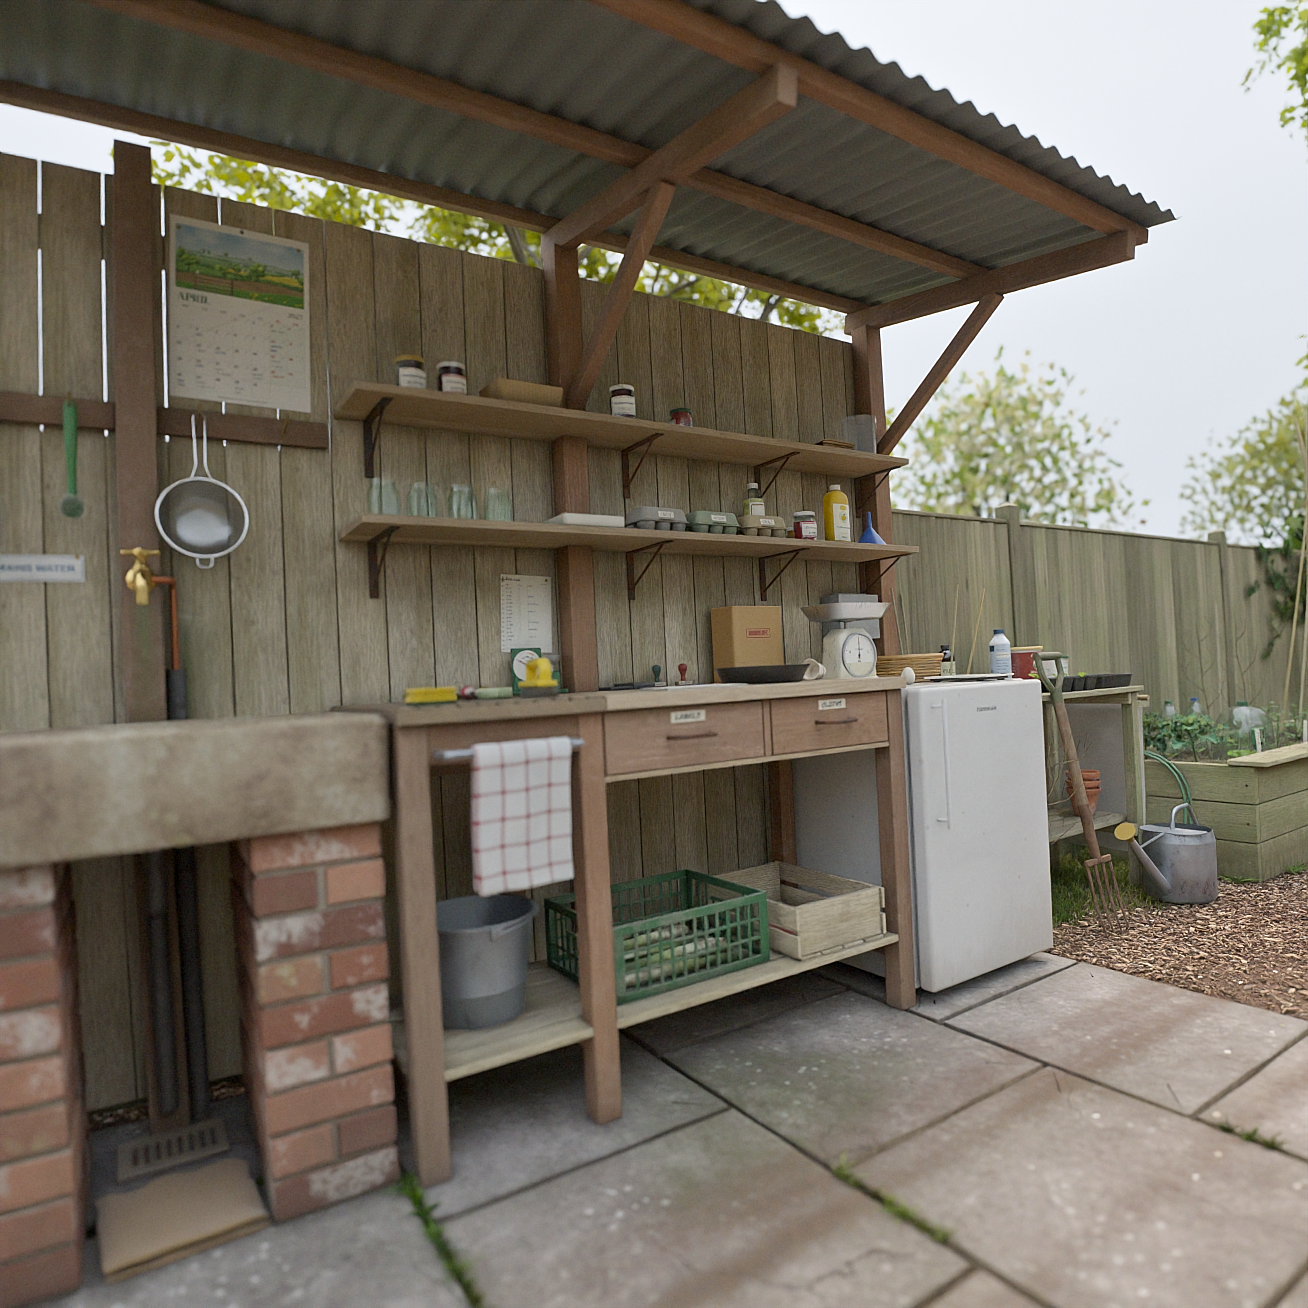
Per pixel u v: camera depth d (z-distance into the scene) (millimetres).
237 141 1899
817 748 2042
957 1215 1340
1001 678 2506
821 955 2050
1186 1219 1287
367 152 2012
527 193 2194
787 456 2594
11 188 1674
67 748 1232
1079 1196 1367
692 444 2420
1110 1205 1338
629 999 1812
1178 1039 1908
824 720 2058
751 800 2664
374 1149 1488
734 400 2688
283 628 1939
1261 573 5003
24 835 1202
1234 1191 1347
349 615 2020
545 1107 1769
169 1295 1229
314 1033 1436
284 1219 1401
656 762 1791
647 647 2475
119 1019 1730
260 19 1492
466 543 2151
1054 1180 1415
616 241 2450
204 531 1855
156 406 1810
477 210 2220
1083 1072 1785
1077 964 2421
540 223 2319
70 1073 1345
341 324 2032
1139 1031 1963
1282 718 4615
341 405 1939
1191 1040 1898
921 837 2192
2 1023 1200
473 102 1696
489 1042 1650
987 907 2300
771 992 2346
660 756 1797
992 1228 1303
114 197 1712
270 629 1923
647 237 1939
